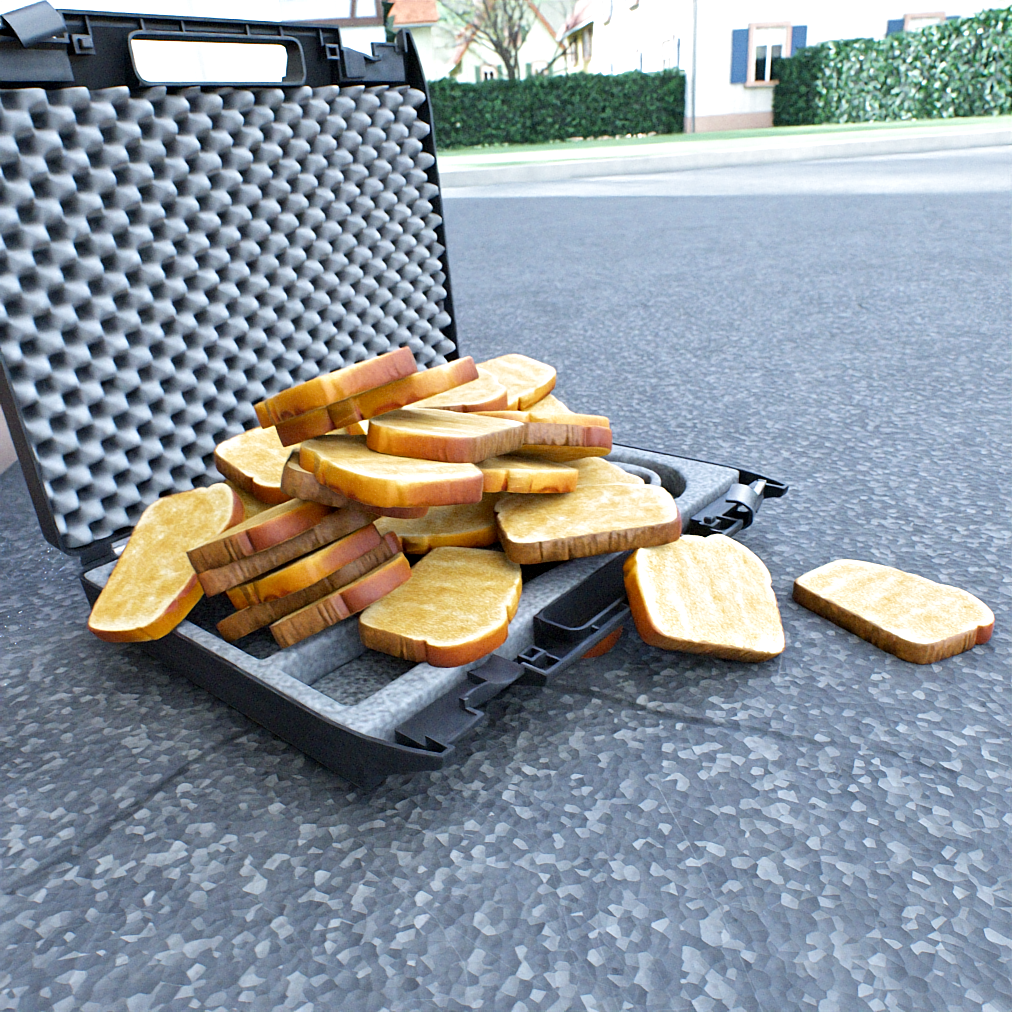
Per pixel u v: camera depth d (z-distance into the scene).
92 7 1.595
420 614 0.506
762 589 0.574
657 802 0.448
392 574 0.500
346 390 0.439
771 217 3.095
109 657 0.615
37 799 0.481
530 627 0.528
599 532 0.530
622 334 1.480
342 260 0.766
